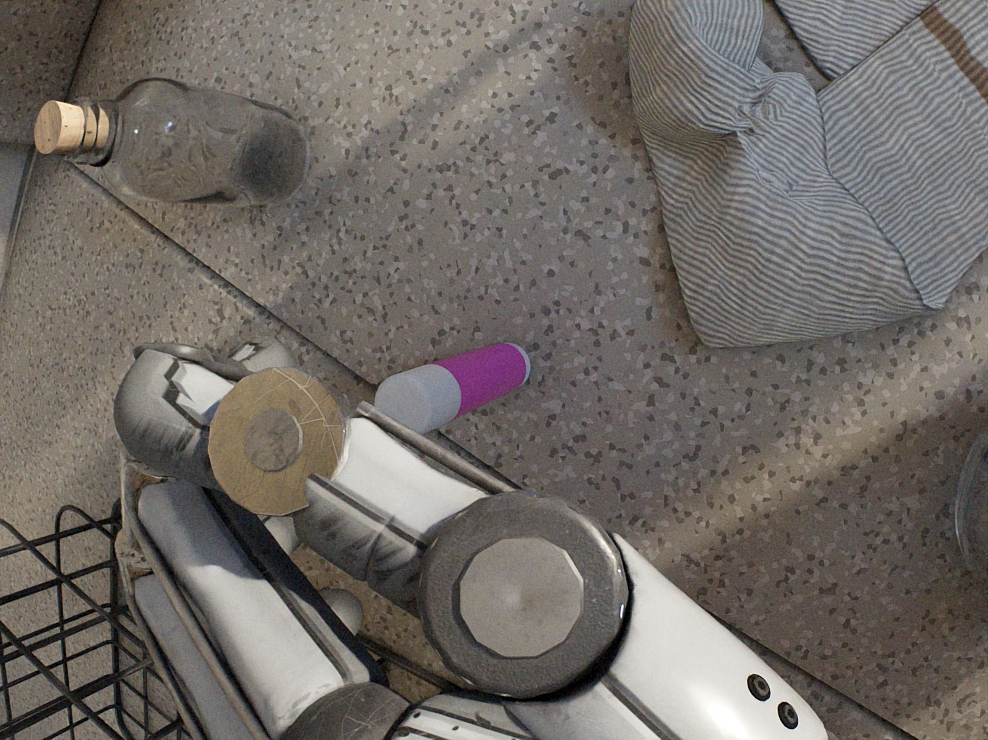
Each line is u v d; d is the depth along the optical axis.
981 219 0.156
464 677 0.069
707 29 0.155
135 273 0.286
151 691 0.332
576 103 0.201
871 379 0.178
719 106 0.163
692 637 0.068
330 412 0.079
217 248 0.263
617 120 0.197
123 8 0.273
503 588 0.070
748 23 0.156
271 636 0.076
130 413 0.083
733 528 0.199
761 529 0.196
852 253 0.154
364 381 0.247
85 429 0.317
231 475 0.079
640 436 0.207
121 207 0.287
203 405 0.084
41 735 0.415
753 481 0.195
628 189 0.199
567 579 0.069
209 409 0.084
